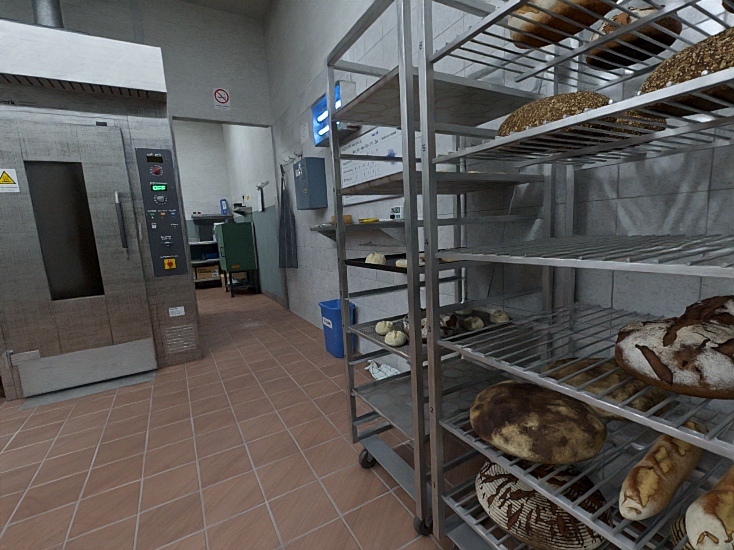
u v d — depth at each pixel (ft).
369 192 3.967
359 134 7.489
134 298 7.960
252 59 12.323
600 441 2.358
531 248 2.378
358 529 3.658
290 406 6.329
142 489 4.441
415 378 3.098
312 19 8.799
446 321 3.601
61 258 9.635
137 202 7.966
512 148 2.475
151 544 3.628
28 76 6.460
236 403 6.554
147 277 8.217
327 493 4.191
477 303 3.495
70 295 9.817
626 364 1.882
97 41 6.727
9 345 7.135
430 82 2.532
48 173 9.319
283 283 14.005
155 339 8.433
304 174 9.154
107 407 6.696
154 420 6.115
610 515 2.546
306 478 4.460
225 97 12.016
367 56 6.849
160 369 8.492
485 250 2.452
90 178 7.344
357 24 3.201
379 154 6.851
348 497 4.101
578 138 2.305
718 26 2.650
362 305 8.370
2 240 6.776
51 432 5.926
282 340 10.199
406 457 4.750
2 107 6.728
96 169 7.378
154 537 3.711
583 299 3.787
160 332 8.472
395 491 4.153
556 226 3.949
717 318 2.148
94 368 7.718
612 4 2.012
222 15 11.716
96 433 5.804
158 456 5.092
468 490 3.605
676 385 1.695
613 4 2.014
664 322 1.891
